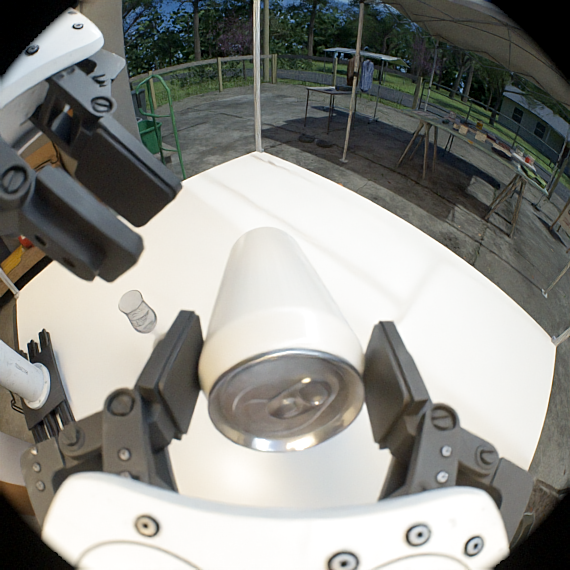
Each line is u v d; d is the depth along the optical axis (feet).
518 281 5.633
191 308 1.920
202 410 1.444
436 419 0.182
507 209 8.479
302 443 0.301
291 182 3.110
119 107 2.920
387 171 9.031
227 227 2.524
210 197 2.883
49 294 1.938
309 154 9.582
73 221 0.164
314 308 0.275
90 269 0.184
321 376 0.261
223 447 1.304
